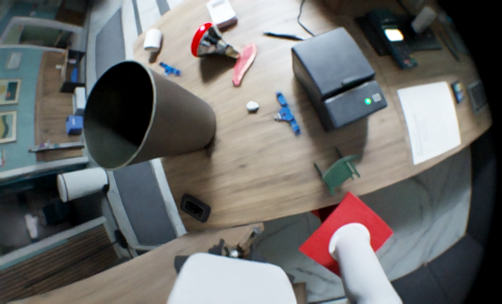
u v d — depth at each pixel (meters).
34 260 1.106
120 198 2.012
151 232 1.850
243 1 0.367
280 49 0.370
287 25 0.341
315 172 0.399
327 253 0.394
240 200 0.503
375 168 0.322
